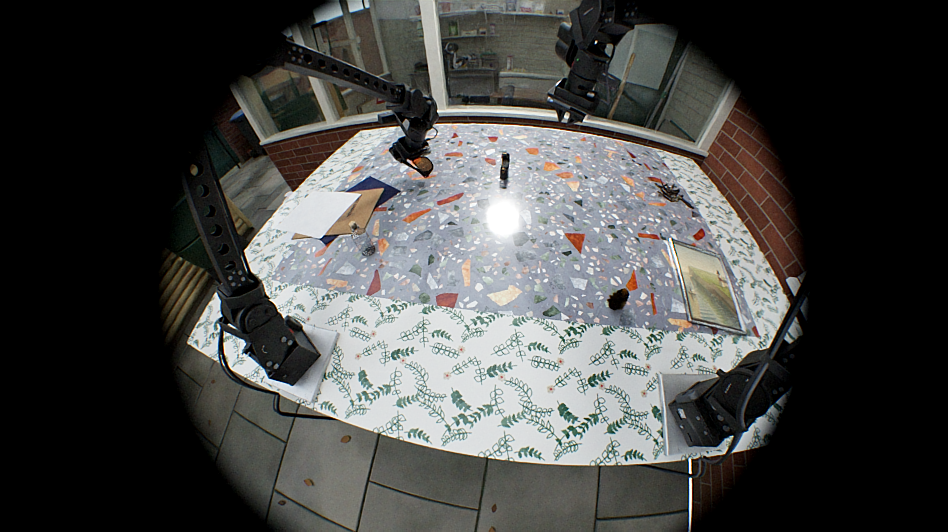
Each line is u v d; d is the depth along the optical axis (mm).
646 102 1405
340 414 345
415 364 399
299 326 390
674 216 618
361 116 1276
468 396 368
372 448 1004
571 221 593
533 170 740
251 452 911
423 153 662
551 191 670
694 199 683
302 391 352
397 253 544
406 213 627
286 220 656
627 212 620
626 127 1076
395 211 635
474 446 323
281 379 326
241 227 1892
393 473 942
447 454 1003
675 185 727
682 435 292
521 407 355
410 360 403
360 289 489
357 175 776
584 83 330
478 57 2182
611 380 370
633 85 1327
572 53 308
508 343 418
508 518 824
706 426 245
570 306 455
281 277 517
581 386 369
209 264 1322
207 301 1524
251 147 3545
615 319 435
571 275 496
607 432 322
